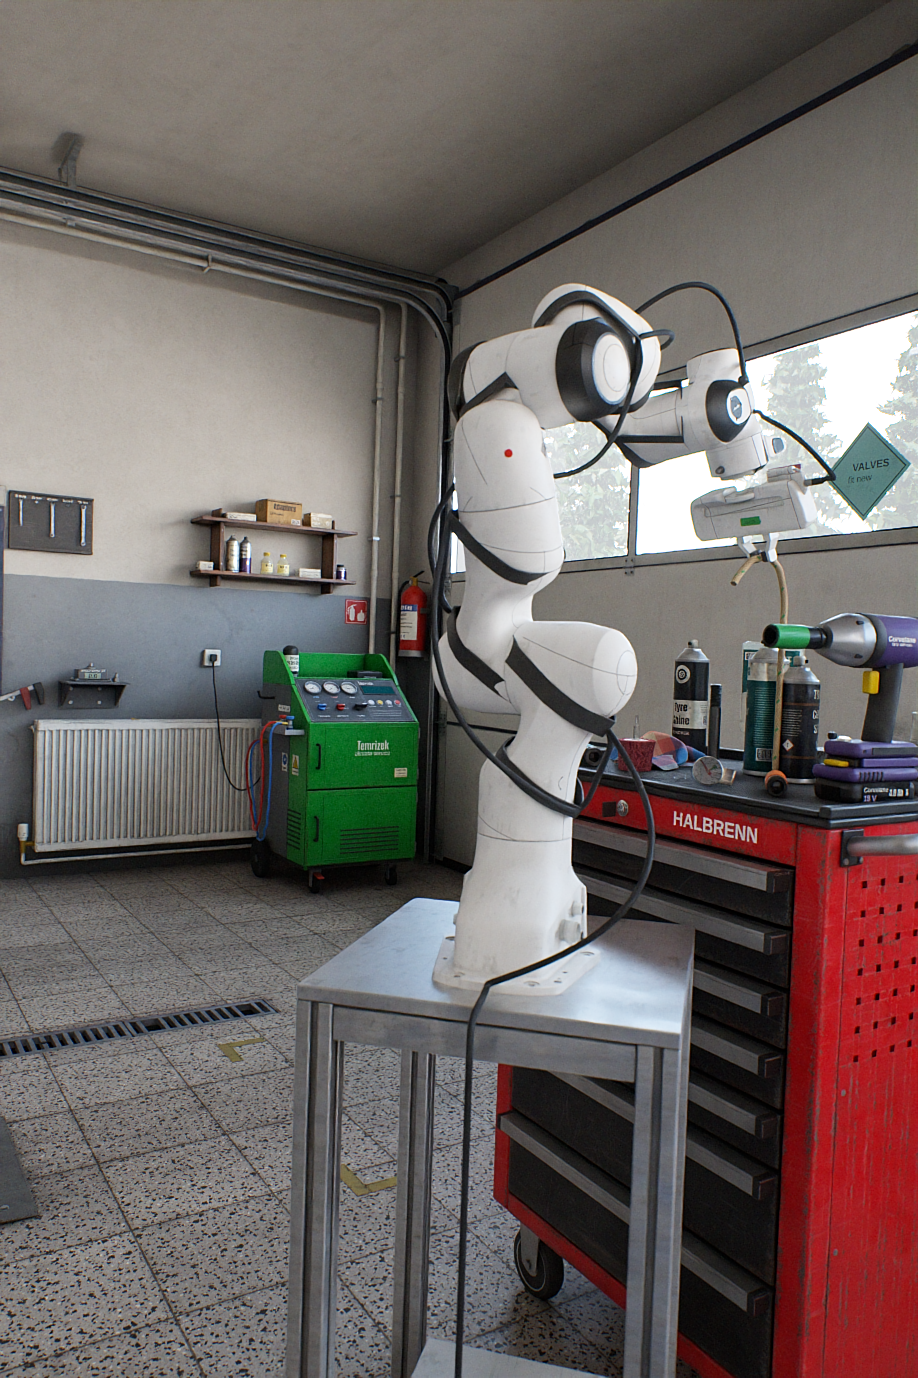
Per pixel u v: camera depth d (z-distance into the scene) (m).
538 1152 1.700
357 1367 1.653
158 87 3.979
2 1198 2.106
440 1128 2.499
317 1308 1.045
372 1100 2.642
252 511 5.517
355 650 5.888
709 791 1.422
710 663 3.892
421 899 1.419
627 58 3.682
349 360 5.775
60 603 5.019
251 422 5.488
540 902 1.087
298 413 5.628
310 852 4.769
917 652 1.402
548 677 1.093
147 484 5.213
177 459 5.288
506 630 1.144
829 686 3.427
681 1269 1.455
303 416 5.645
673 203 4.086
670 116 4.062
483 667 1.139
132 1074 2.751
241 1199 2.146
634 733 1.702
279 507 5.413
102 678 4.970
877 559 3.274
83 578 5.070
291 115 4.153
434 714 5.651
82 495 5.048
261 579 5.528
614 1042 0.959
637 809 1.547
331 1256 1.065
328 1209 1.047
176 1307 1.788
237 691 5.524
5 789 4.929
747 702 1.693
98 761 5.034
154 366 5.201
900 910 1.366
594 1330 1.765
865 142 3.326
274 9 3.469
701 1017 1.432
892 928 1.331
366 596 5.908
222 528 5.265
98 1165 2.265
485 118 4.125
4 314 4.819
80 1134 2.405
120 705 5.198
